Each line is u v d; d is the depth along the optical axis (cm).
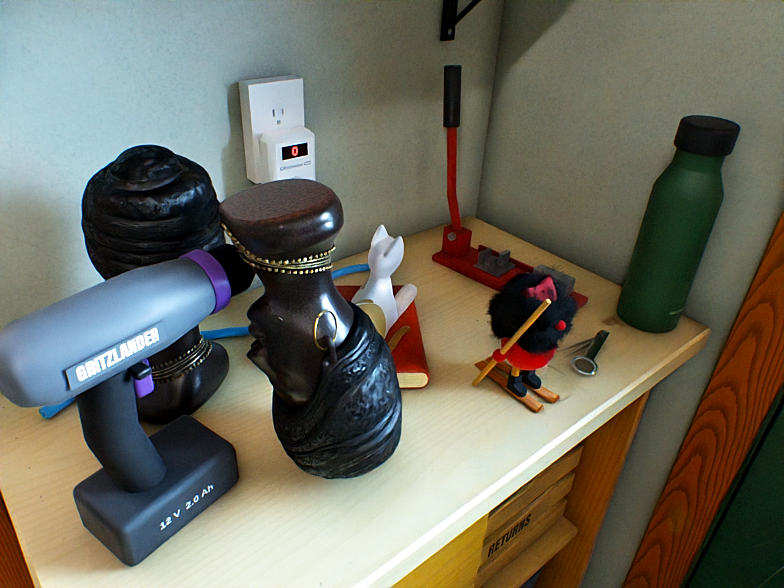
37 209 61.6
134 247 49.6
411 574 57.7
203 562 47.9
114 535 45.0
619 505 105.3
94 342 37.8
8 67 54.9
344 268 87.2
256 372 68.1
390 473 56.3
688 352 77.2
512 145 98.5
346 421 47.2
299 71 73.9
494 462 58.0
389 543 50.0
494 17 91.3
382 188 91.7
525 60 91.5
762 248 73.9
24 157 58.8
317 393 46.9
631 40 78.2
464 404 64.9
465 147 100.0
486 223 105.0
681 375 87.9
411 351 67.8
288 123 73.1
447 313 80.0
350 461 49.2
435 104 91.3
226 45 66.7
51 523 50.5
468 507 53.7
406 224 98.9
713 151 65.7
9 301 63.7
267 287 46.4
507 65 94.3
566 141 90.4
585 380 69.2
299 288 45.6
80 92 59.5
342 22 74.9
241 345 72.3
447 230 91.1
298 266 44.0
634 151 82.6
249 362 69.6
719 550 92.4
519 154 98.0
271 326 46.3
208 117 69.0
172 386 59.9
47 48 56.1
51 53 56.5
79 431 59.4
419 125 91.0
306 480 55.3
